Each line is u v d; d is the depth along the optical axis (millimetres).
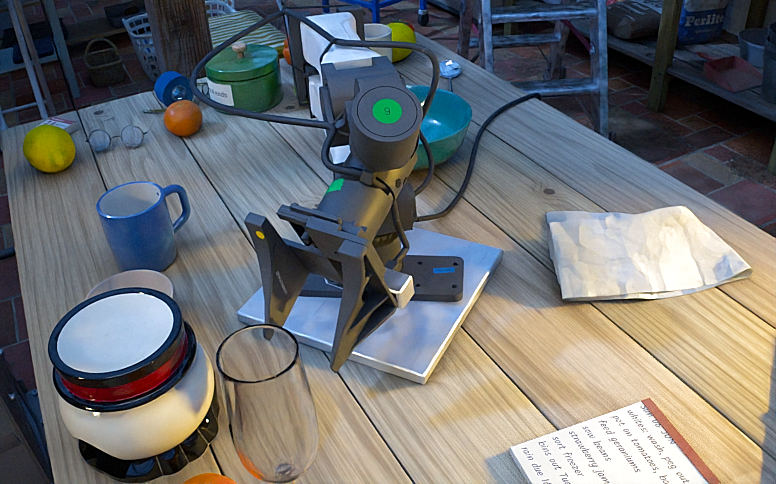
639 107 2869
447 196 969
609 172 1002
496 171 1018
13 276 2121
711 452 604
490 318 765
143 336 597
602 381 682
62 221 966
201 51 1633
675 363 695
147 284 785
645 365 695
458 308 760
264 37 2586
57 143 1044
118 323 612
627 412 637
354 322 597
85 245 915
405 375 695
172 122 1130
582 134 1100
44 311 807
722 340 717
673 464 586
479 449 624
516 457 604
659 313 756
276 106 1236
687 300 771
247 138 1141
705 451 605
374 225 611
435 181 1003
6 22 4074
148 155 1112
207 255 884
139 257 831
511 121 1146
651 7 2984
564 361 707
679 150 2560
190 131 1144
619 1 3185
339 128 643
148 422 573
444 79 1297
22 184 1058
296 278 648
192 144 1134
